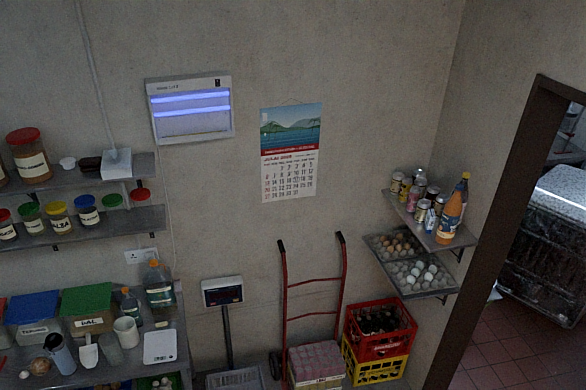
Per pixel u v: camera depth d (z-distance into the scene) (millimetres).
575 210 2995
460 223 2198
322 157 2273
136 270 2524
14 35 1657
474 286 2255
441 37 1974
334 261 2775
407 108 2182
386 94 2114
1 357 2311
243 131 2101
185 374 2330
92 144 2004
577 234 3030
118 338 2283
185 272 2602
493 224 1988
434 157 2360
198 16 1744
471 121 2002
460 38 1965
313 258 2724
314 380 2785
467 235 2124
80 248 2356
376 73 2036
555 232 3148
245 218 2429
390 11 1862
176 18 1733
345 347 3191
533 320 3519
